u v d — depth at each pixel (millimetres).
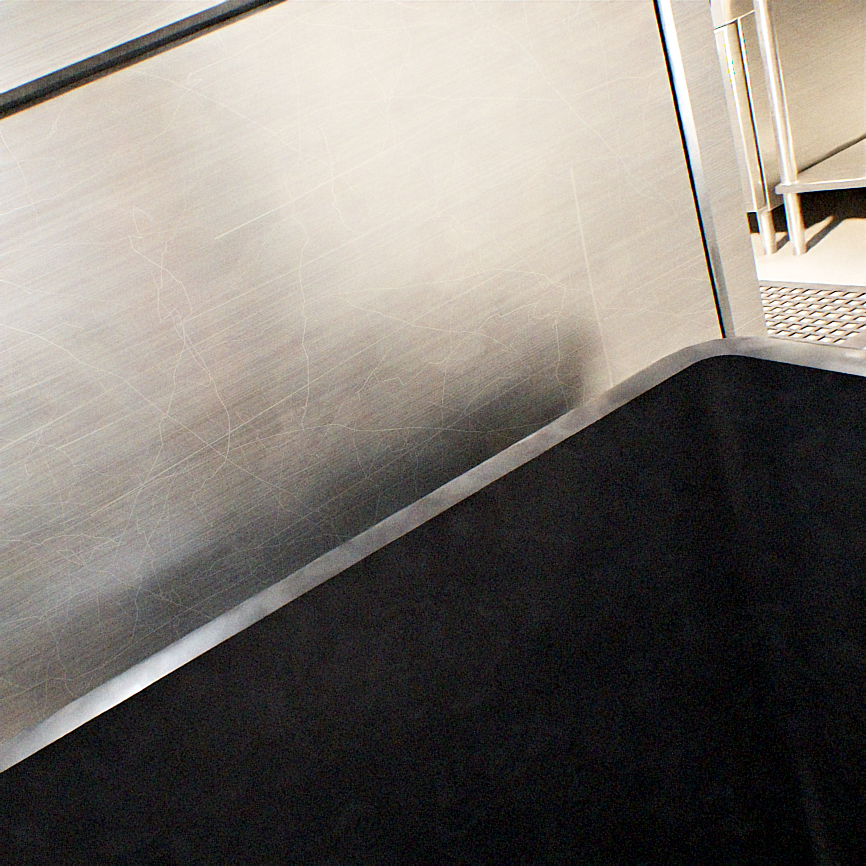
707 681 361
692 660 354
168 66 265
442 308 328
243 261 294
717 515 338
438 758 313
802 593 334
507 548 301
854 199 2096
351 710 294
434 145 305
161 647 332
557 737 335
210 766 277
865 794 362
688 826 383
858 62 1844
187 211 281
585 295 350
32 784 255
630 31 318
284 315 306
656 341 372
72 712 263
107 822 268
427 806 319
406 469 347
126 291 283
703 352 315
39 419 286
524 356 349
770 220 1932
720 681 365
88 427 293
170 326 292
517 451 303
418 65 293
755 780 395
